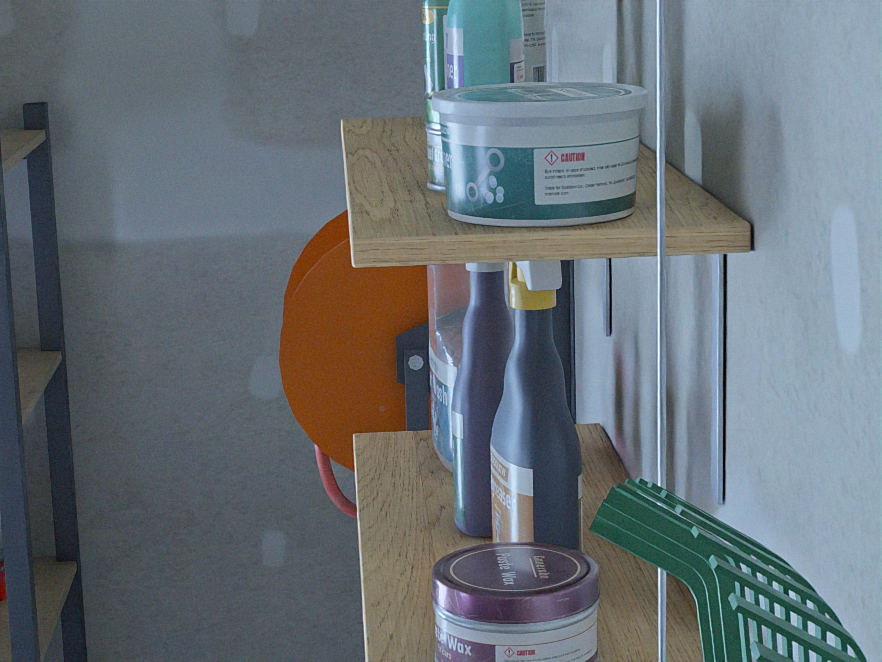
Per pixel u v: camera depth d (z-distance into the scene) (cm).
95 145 311.9
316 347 205.4
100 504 325.0
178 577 328.5
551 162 113.9
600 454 174.6
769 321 111.7
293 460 325.3
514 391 137.5
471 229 115.1
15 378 267.2
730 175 121.1
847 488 95.8
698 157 131.2
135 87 310.2
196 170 313.7
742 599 56.9
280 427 323.9
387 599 139.6
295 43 310.2
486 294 151.7
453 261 113.9
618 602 137.7
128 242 315.6
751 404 117.5
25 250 314.9
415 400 203.9
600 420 186.4
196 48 309.5
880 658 91.1
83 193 313.4
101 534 326.1
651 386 154.9
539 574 125.4
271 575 329.4
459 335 168.4
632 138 116.8
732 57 119.0
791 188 105.1
